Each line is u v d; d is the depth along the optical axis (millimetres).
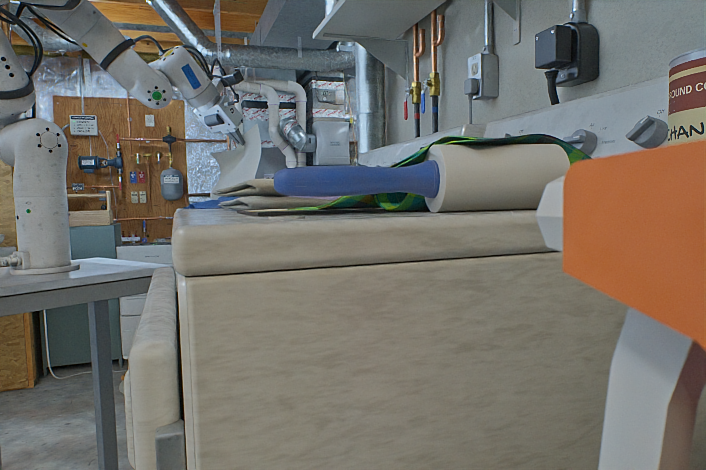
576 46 960
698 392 80
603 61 966
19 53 4641
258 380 290
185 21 3486
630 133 686
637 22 892
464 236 328
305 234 294
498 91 1274
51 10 1043
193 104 1270
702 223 62
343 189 372
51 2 984
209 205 1224
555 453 362
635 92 741
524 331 347
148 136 5024
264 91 4454
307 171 368
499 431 346
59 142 1059
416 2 1410
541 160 388
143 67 1130
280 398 295
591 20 988
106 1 3572
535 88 1148
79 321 2912
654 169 69
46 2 979
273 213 420
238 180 1334
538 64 998
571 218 85
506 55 1240
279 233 290
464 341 332
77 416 2311
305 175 365
